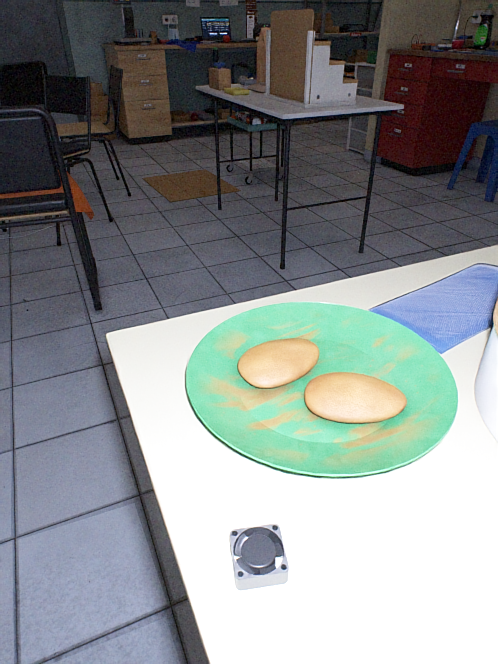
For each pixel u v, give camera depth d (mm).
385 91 3656
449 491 324
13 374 1618
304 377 420
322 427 368
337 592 267
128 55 4205
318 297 552
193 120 4854
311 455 334
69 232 2713
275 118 1947
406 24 3501
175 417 386
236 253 2454
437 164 3668
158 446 359
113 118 4772
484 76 2871
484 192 3302
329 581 272
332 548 289
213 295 2078
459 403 398
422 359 422
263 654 241
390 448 337
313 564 281
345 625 252
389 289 568
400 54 3544
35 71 3253
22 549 1079
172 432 372
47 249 2511
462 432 370
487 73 2848
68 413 1454
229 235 2662
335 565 280
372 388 376
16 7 5876
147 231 2720
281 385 401
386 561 282
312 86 1912
